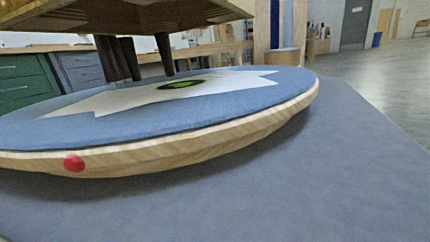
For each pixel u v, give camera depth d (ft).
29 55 4.443
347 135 0.696
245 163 0.611
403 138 0.630
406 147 0.581
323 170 0.530
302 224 0.383
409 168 0.494
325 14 25.019
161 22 1.539
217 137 0.519
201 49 7.204
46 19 0.835
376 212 0.387
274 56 6.412
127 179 0.611
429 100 5.495
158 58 8.148
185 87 1.040
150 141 0.479
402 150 0.570
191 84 1.119
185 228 0.409
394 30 38.119
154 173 0.624
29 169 0.514
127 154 0.475
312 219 0.390
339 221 0.378
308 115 0.929
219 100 0.694
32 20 0.820
